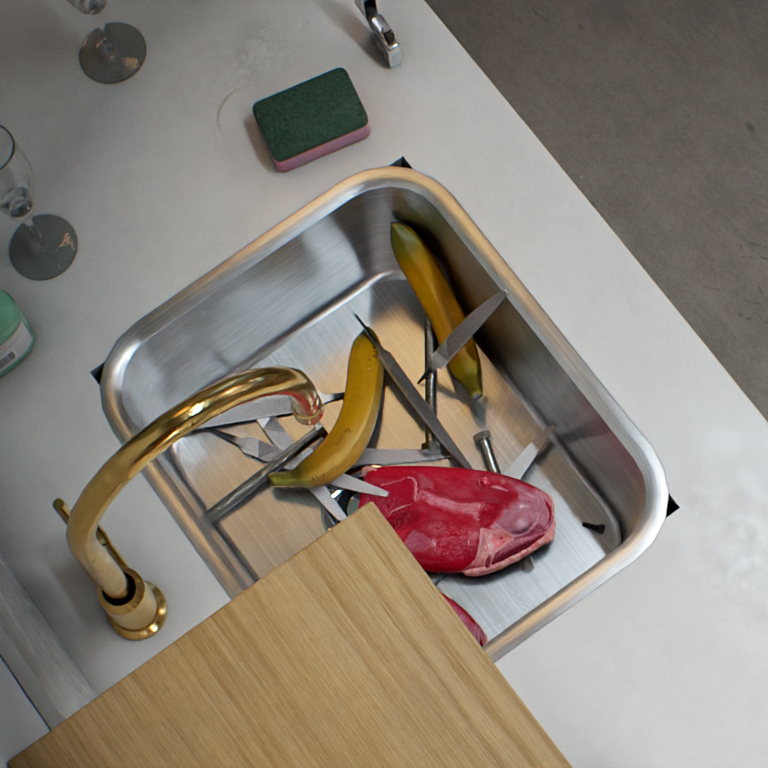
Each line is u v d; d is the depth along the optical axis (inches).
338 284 84.69
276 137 78.90
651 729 74.56
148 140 80.15
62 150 79.98
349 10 81.78
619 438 77.45
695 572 76.10
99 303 78.34
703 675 75.11
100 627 75.07
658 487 76.85
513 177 80.01
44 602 75.26
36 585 75.42
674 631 75.51
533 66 120.71
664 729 74.57
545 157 80.25
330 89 79.47
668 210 118.50
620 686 74.94
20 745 48.16
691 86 120.58
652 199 118.65
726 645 75.42
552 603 75.63
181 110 80.51
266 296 81.57
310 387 67.63
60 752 43.51
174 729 43.71
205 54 81.17
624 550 76.21
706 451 77.30
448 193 79.73
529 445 83.35
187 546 75.94
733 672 75.16
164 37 81.34
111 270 78.70
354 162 80.05
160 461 77.67
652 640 75.41
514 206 79.69
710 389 77.93
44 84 80.72
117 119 80.36
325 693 43.99
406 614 44.47
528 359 81.31
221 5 81.75
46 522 76.05
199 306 78.76
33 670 57.63
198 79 80.87
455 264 82.11
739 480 77.04
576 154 119.29
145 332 78.05
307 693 43.98
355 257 83.80
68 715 58.64
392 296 85.85
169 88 80.75
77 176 79.70
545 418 84.22
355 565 44.73
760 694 74.97
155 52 81.16
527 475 83.97
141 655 74.84
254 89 80.79
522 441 84.34
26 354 77.43
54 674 63.18
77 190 79.54
